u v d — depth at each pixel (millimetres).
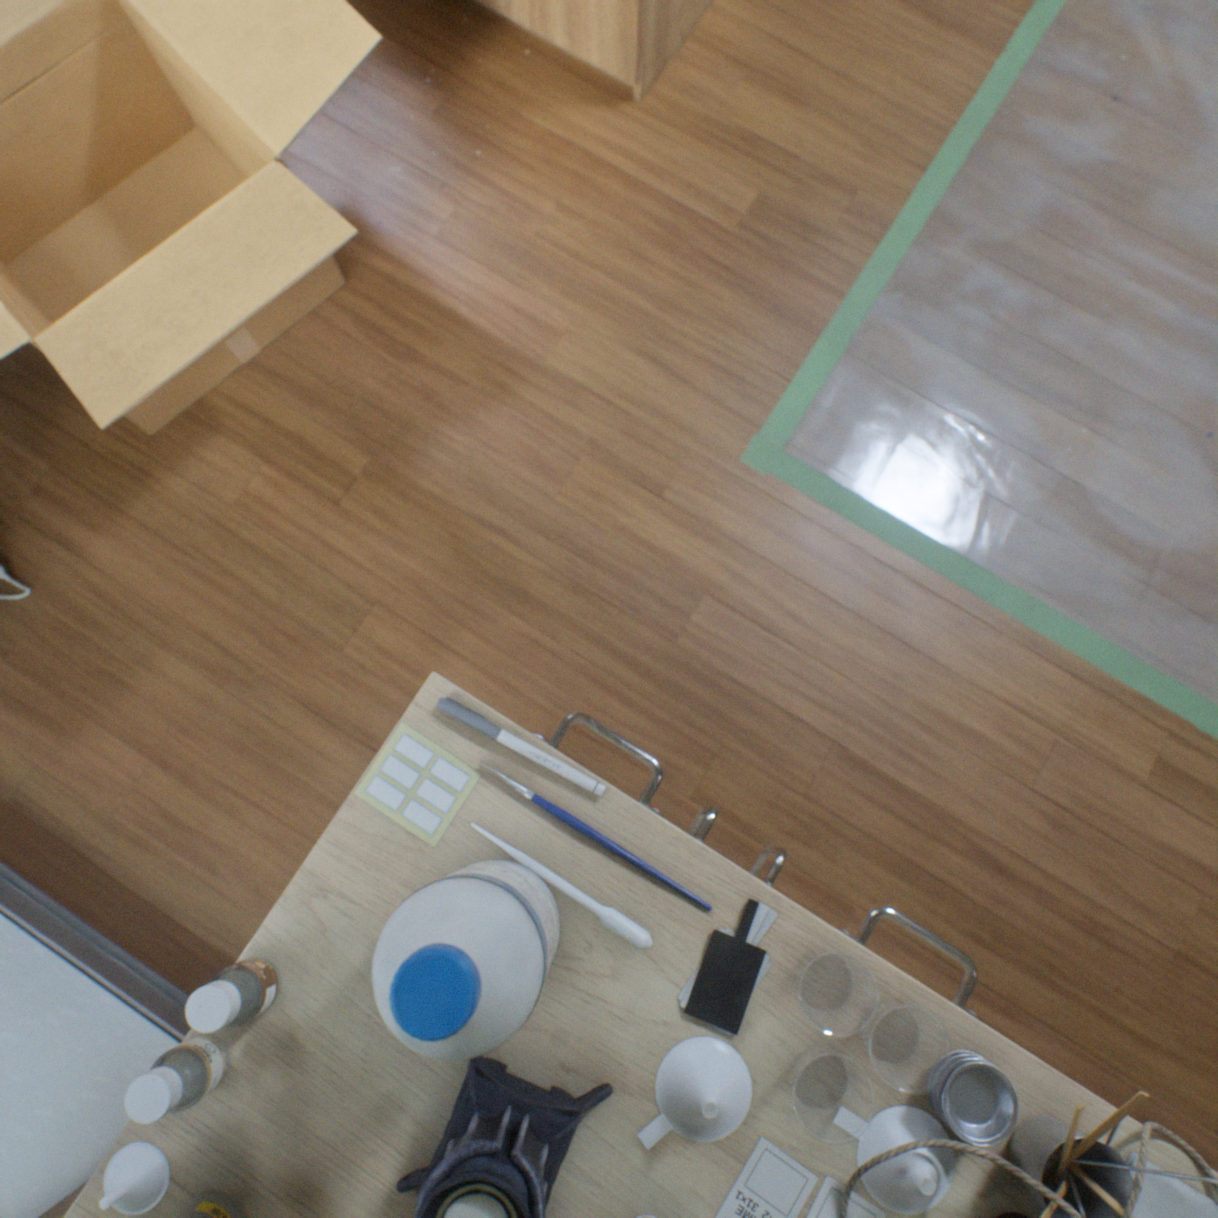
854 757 1443
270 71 1299
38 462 1535
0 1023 1070
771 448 1553
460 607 1488
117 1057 1146
